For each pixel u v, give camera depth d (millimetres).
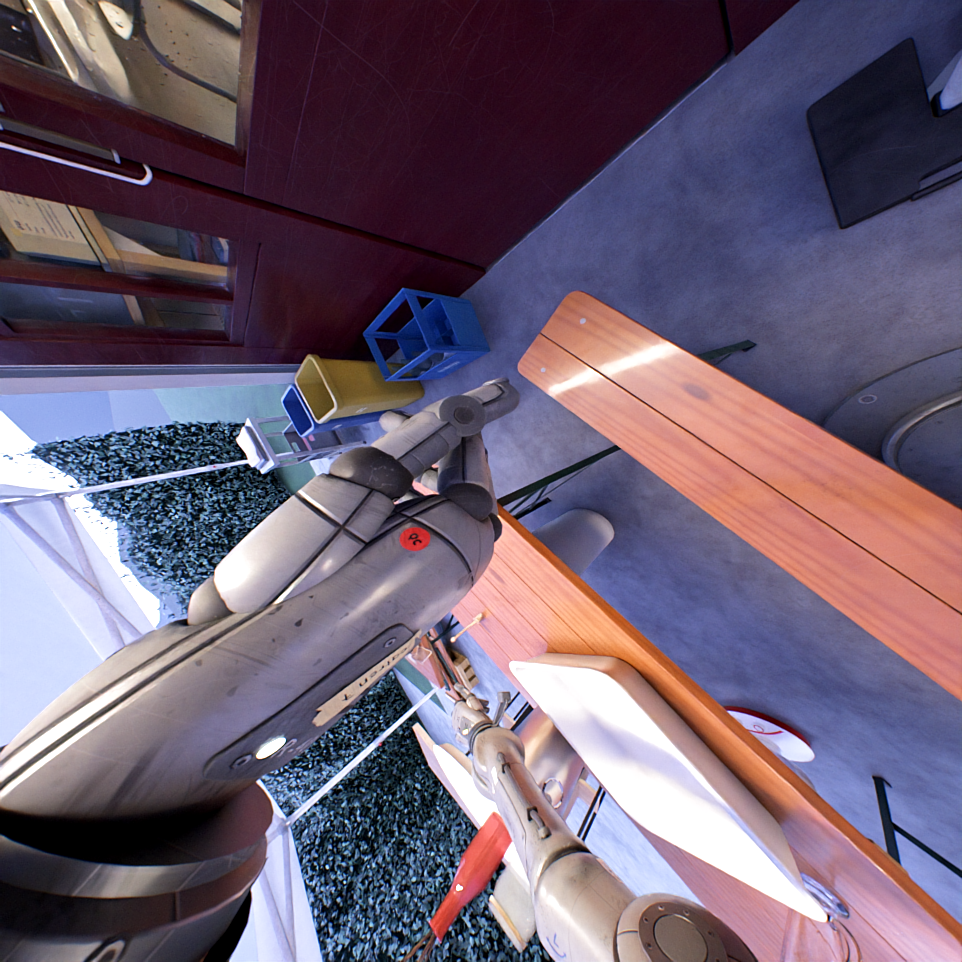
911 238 591
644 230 849
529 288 1132
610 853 2753
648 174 798
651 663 484
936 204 561
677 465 612
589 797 1489
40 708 1668
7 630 1705
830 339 708
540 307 1134
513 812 347
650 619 1384
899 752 952
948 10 491
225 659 53
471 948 3718
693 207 768
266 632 56
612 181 851
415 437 84
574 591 535
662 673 477
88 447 4291
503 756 427
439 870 4314
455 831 4847
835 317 691
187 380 1505
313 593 61
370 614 64
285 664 55
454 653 3293
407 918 4053
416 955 3840
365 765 5710
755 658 1134
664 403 582
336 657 61
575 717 638
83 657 2008
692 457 588
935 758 897
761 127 653
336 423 1892
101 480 4273
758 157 671
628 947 203
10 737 1507
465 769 553
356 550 68
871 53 545
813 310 708
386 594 66
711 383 522
